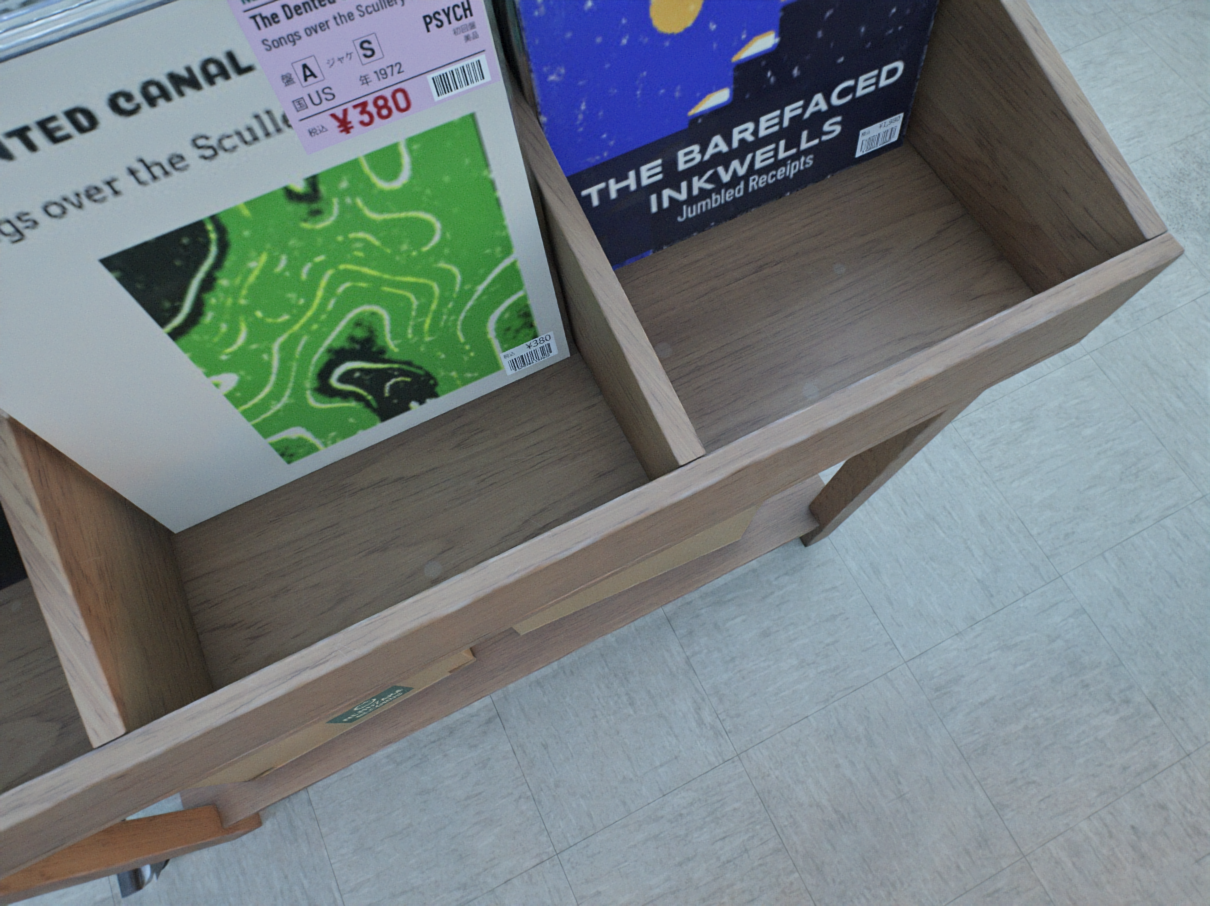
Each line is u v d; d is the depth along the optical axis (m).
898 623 1.209
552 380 0.580
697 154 0.558
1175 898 1.064
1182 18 1.664
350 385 0.506
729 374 0.578
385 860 1.103
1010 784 1.122
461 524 0.540
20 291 0.363
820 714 1.163
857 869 1.086
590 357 0.552
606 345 0.480
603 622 1.103
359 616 0.518
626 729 1.161
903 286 0.603
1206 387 1.345
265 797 1.028
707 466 0.436
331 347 0.474
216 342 0.434
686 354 0.585
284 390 0.484
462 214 0.442
